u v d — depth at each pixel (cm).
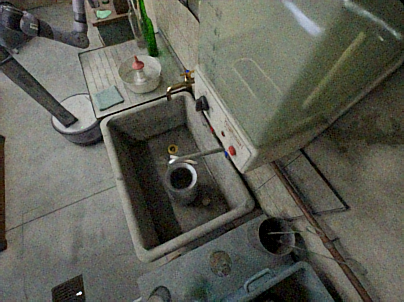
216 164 99.3
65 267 142.2
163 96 106.6
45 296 134.3
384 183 32.0
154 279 69.1
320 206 47.4
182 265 71.1
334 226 47.0
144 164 119.6
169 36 112.3
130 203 79.9
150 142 126.6
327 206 45.1
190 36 82.4
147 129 117.9
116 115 99.6
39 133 195.0
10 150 186.1
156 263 143.5
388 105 27.3
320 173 43.7
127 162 104.3
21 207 161.9
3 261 144.0
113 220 157.1
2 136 189.5
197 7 68.8
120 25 152.9
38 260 144.2
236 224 147.2
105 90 106.3
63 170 177.0
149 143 126.3
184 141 127.1
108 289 136.2
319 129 34.7
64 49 253.9
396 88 25.7
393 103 26.6
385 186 32.0
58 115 155.0
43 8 297.7
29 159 181.9
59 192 167.7
